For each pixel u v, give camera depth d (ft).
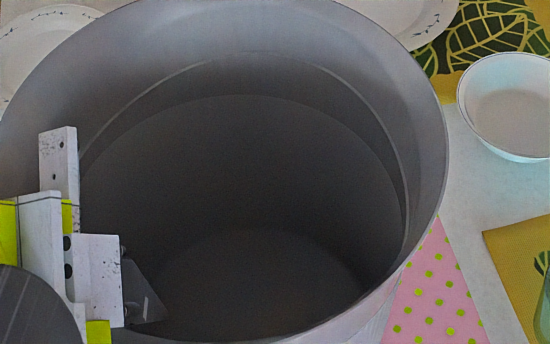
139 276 1.236
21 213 1.067
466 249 2.493
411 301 2.378
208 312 2.320
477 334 2.322
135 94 1.884
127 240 2.166
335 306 2.340
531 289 2.409
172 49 1.844
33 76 1.613
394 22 3.027
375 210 2.054
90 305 1.081
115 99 1.846
